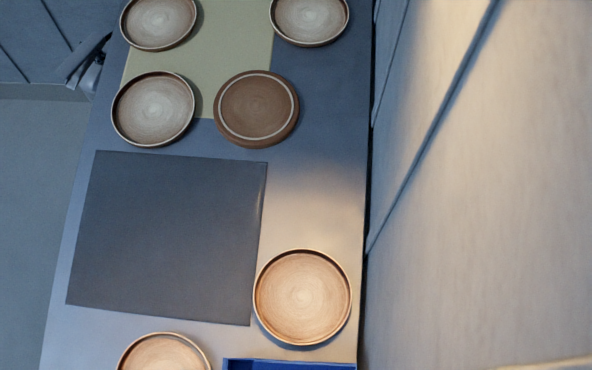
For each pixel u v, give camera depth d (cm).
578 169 25.3
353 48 132.5
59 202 213.7
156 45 132.1
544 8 30.2
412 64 77.9
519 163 33.6
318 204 118.7
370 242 108.3
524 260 31.4
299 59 131.3
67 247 115.2
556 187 27.8
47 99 229.0
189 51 132.3
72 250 115.0
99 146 123.5
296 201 118.9
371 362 94.7
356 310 110.8
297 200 119.0
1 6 166.6
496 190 37.8
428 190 61.2
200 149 123.2
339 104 127.1
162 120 124.9
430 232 58.4
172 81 128.5
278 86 126.5
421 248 62.3
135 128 124.3
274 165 121.8
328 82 129.1
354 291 112.2
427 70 66.4
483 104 42.3
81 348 107.8
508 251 34.3
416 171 69.4
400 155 83.6
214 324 109.8
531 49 32.3
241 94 125.7
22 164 219.6
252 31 134.2
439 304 51.3
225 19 135.6
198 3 137.5
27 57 197.5
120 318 110.1
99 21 174.1
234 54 131.9
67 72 147.6
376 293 97.6
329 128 124.9
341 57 131.6
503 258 35.2
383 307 87.4
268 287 111.8
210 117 125.9
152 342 107.8
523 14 33.8
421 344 57.1
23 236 208.7
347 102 127.3
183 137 124.2
